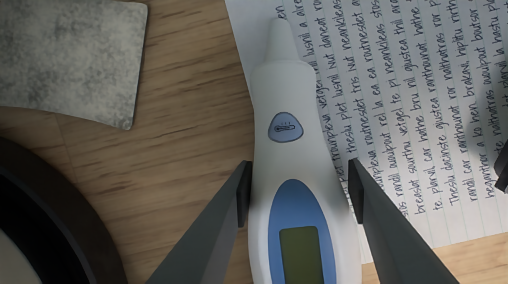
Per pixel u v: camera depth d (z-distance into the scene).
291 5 0.175
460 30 0.176
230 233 0.132
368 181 0.152
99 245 0.178
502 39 0.176
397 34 0.176
